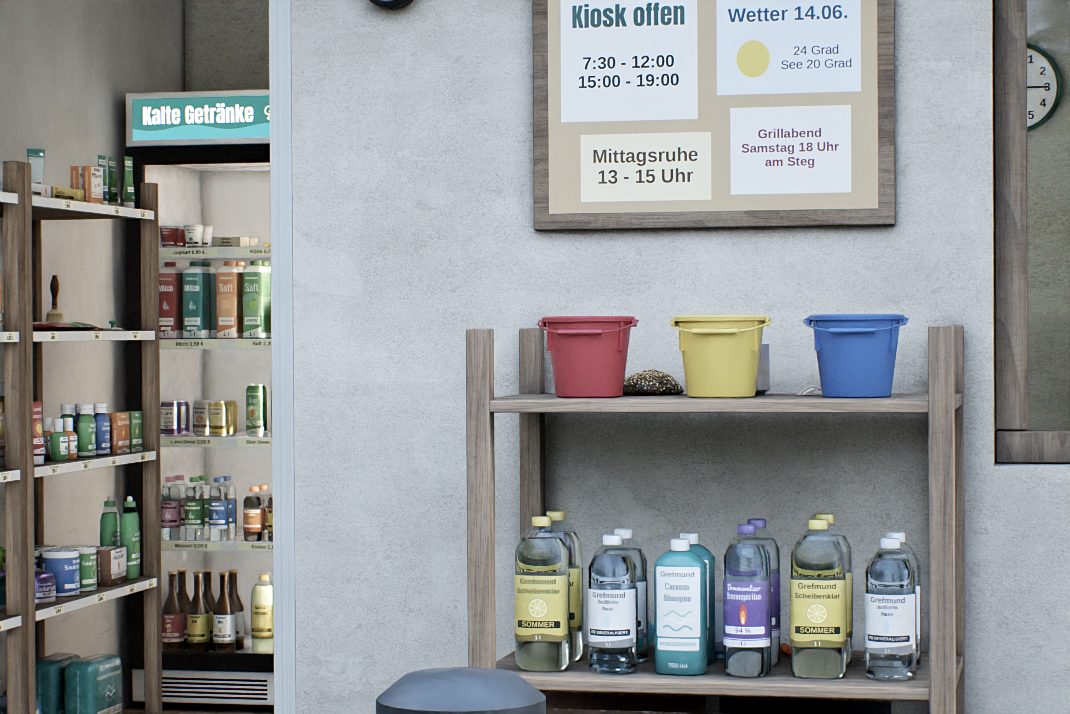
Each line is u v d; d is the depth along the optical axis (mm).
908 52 4260
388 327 4473
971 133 4238
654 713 4037
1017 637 4232
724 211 4315
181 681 7528
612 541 4004
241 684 7485
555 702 4257
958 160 4244
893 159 4249
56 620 7093
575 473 4400
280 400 4520
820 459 4303
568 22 4372
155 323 6771
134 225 7520
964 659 4196
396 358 4471
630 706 4227
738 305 4331
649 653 4244
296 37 4505
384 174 4471
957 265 4246
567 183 4376
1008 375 4298
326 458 4502
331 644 4505
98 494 7407
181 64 8122
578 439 4398
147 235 6765
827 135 4273
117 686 6578
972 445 4245
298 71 4505
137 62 7734
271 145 4518
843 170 4267
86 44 7328
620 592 3980
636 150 4347
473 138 4434
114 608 7529
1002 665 4238
